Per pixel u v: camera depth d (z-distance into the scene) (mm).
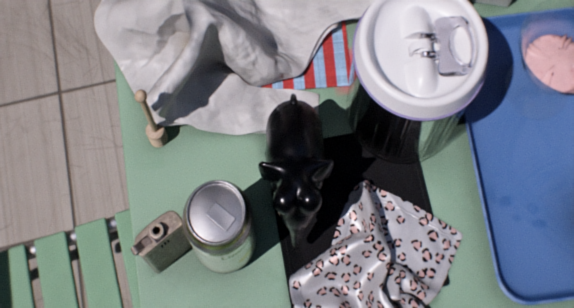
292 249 732
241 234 629
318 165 639
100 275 1031
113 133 1567
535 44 736
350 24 815
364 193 727
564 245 730
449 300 716
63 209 1512
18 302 1025
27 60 1623
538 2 823
